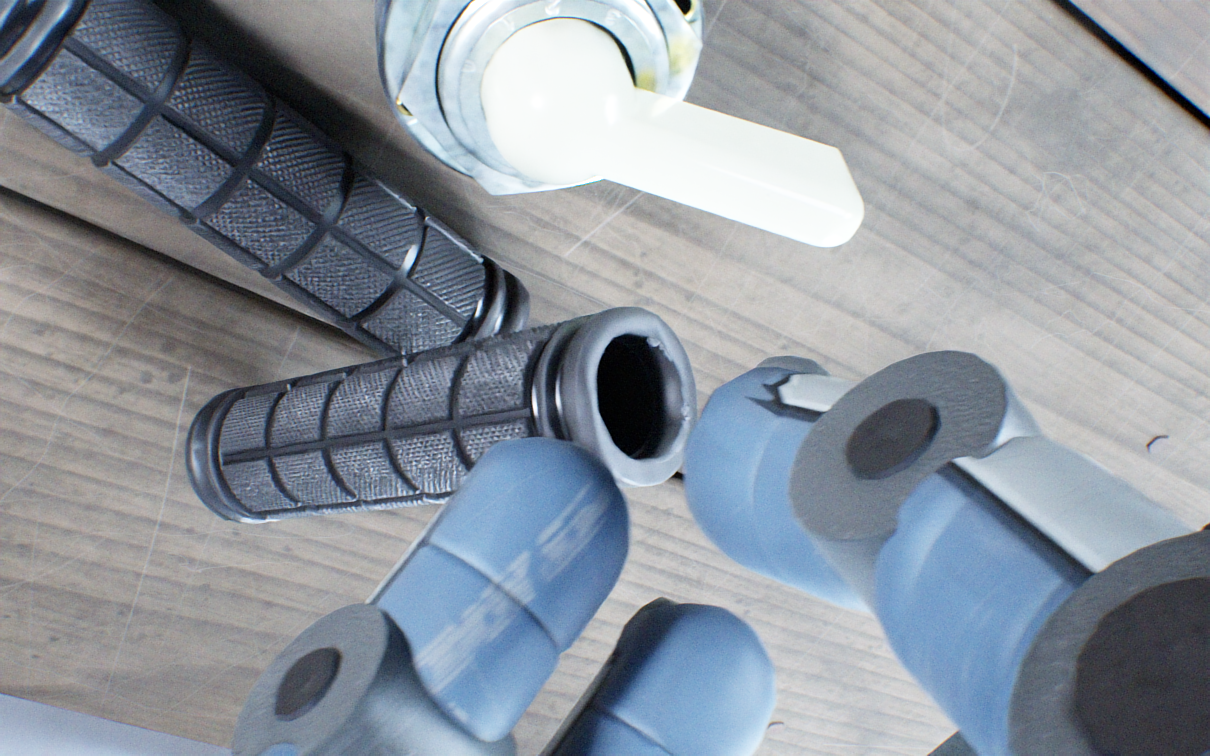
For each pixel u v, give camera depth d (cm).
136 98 25.0
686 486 12.5
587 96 23.4
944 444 10.1
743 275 34.5
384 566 38.7
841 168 25.9
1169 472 43.3
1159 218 36.1
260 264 28.0
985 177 34.1
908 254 35.2
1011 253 35.9
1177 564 7.9
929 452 10.1
